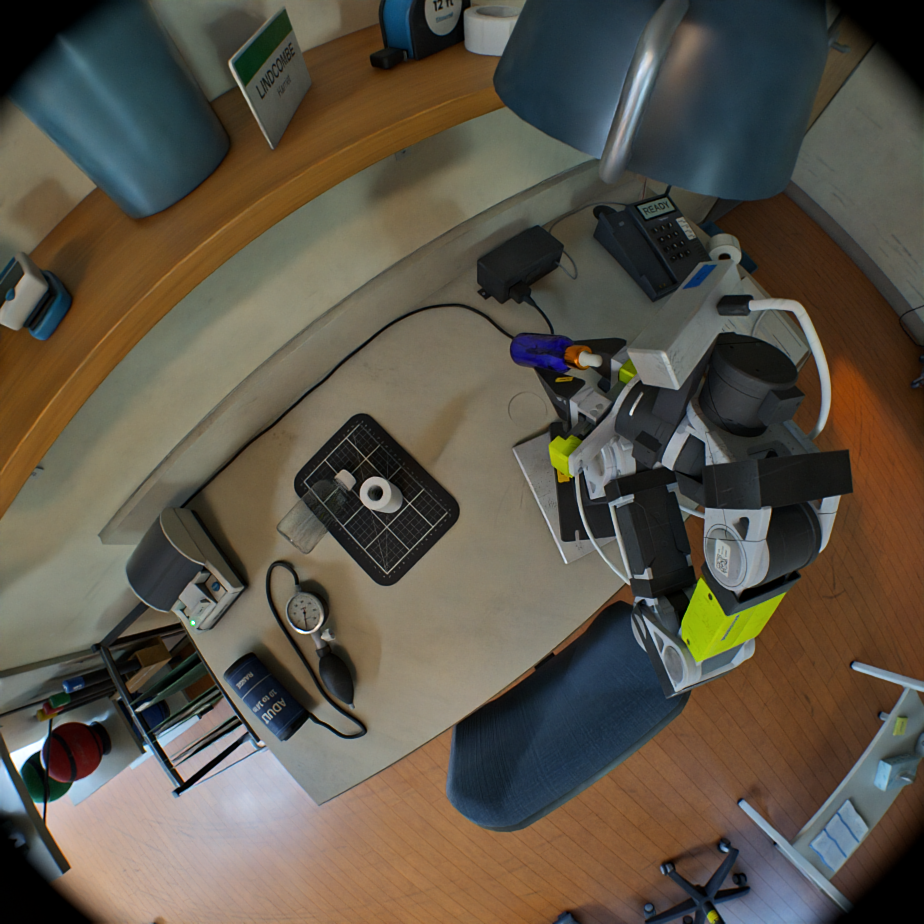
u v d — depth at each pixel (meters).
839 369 1.336
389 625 0.504
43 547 0.353
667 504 0.355
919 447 1.232
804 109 0.058
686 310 0.153
